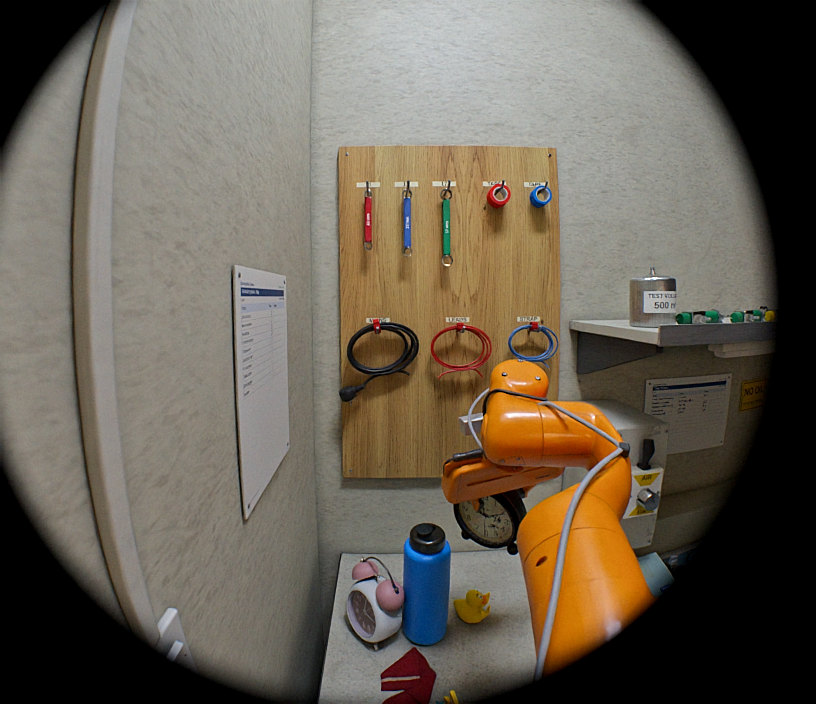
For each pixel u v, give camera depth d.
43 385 0.151
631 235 0.831
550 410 0.381
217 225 0.352
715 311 0.610
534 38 0.820
